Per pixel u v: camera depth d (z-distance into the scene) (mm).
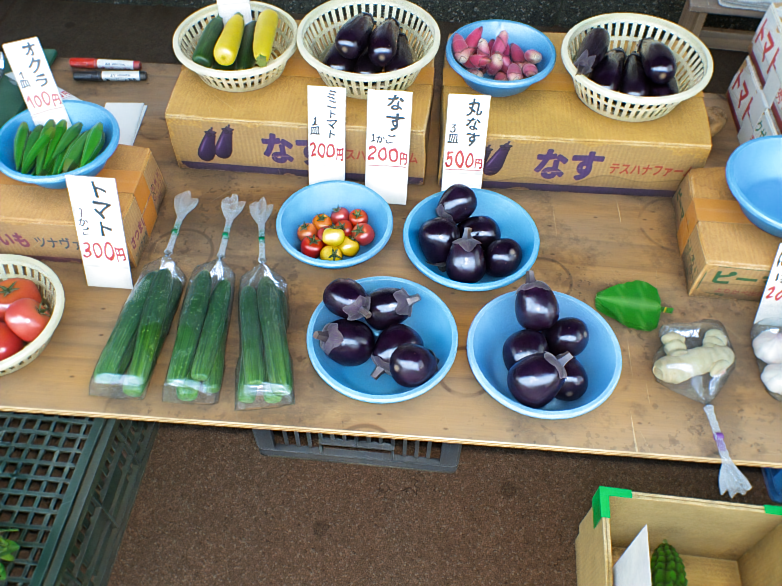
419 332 1074
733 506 1084
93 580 1185
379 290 1039
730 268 1071
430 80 1258
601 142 1172
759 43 1298
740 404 1016
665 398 1021
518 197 1257
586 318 1041
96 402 1009
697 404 1015
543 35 1245
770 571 1120
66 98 1372
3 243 1128
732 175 1083
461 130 1172
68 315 1098
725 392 1027
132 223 1123
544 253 1180
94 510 1159
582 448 974
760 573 1151
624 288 1123
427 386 959
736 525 1127
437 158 1315
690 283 1124
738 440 983
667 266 1166
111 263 1107
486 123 1164
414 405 1010
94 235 1084
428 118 1216
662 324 1097
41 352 1058
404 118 1167
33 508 1092
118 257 1101
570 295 1129
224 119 1194
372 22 1248
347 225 1169
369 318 1033
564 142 1175
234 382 1030
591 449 974
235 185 1269
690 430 991
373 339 1020
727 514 1099
